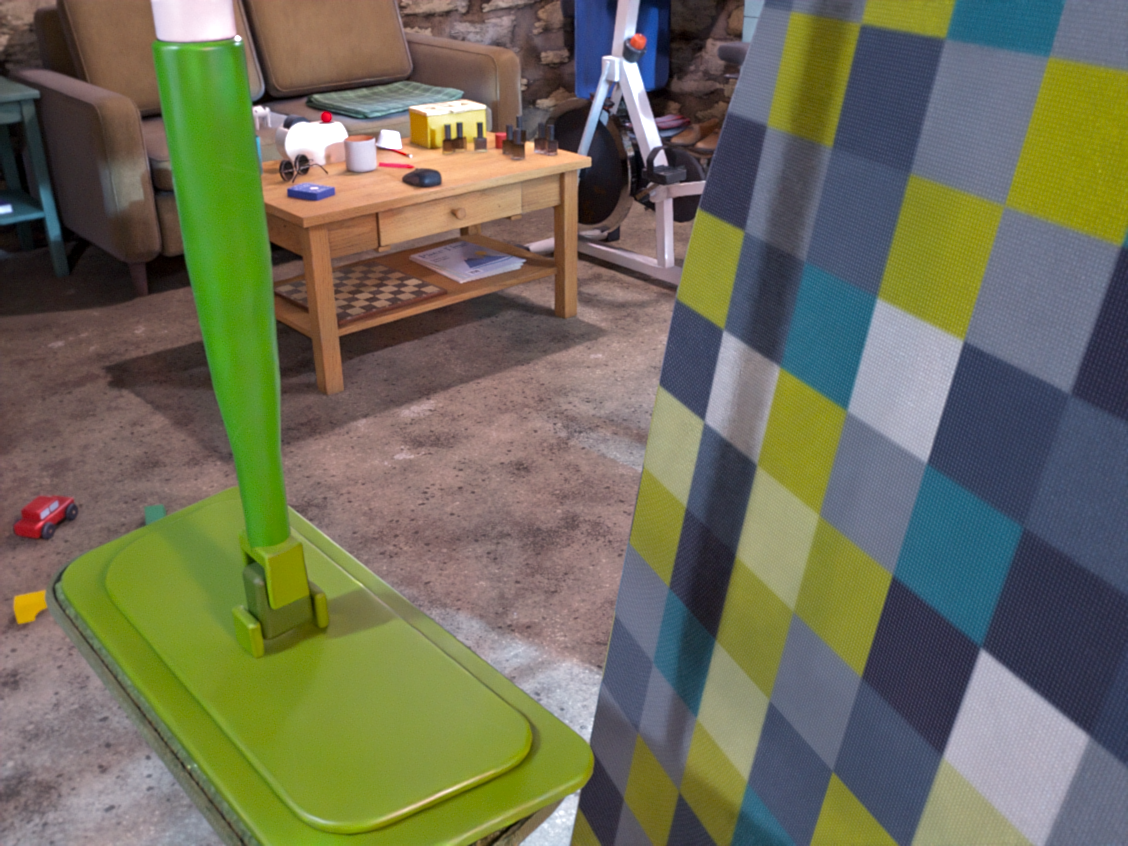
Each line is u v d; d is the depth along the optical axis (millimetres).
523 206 2890
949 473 370
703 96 5234
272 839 325
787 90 444
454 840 326
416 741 355
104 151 3028
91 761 1548
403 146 3062
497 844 334
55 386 2704
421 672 386
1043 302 332
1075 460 323
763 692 474
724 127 487
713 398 502
